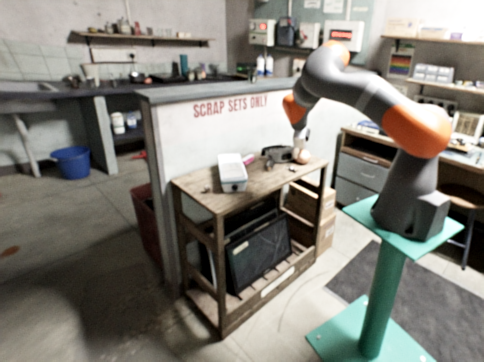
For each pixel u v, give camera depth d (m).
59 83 2.676
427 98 2.368
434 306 1.689
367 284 1.809
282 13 3.171
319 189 1.725
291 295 1.697
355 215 1.118
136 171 2.972
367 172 2.254
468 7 2.069
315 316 1.581
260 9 3.371
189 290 1.610
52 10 2.636
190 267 1.480
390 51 2.512
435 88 2.345
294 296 1.692
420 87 2.420
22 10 2.545
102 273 1.754
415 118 0.886
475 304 1.728
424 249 0.963
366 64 2.688
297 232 2.050
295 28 3.062
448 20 2.167
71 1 2.695
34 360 1.382
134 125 3.053
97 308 1.551
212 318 1.464
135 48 3.156
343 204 2.564
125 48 3.085
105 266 1.804
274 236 1.779
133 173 2.929
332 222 2.001
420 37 2.124
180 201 1.391
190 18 3.503
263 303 1.599
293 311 1.600
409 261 2.022
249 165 1.542
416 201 0.995
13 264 1.833
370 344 1.340
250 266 1.652
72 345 1.406
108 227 2.142
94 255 1.883
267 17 3.330
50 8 2.626
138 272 1.776
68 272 1.758
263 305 1.605
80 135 3.021
